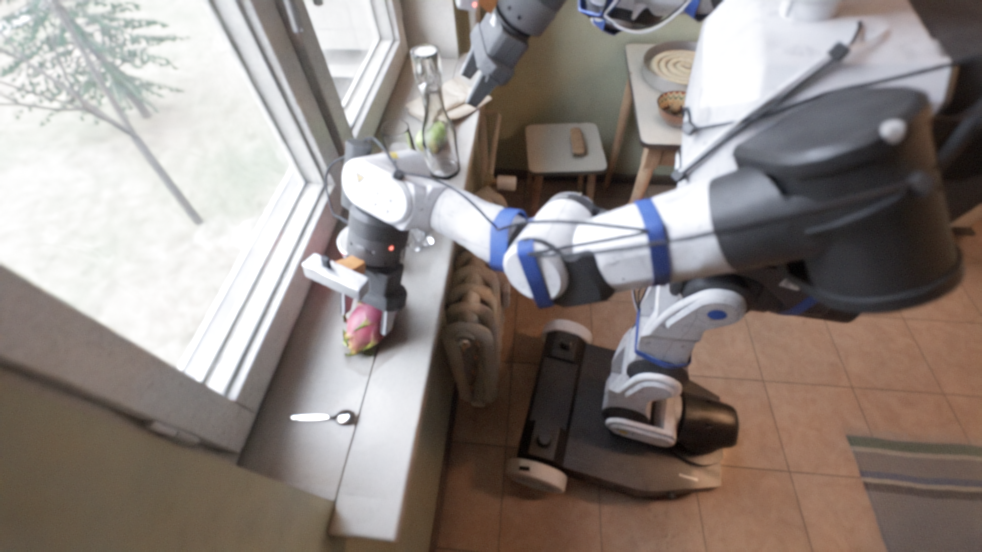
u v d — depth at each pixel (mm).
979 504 1368
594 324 1798
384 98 1078
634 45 1679
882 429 1517
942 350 1686
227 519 374
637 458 1325
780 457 1473
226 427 567
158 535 302
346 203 602
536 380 1471
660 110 1327
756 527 1354
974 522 1340
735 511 1381
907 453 1463
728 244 348
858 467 1443
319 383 700
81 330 374
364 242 582
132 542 282
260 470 623
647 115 1407
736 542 1332
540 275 451
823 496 1399
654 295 915
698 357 1698
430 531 1300
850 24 386
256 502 415
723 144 421
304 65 728
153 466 295
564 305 482
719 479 1284
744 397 1598
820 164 280
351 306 716
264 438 650
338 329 758
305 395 688
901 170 269
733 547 1324
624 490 1338
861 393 1595
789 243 324
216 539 362
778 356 1691
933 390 1594
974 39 344
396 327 757
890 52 351
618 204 2207
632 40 1696
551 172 1704
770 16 417
